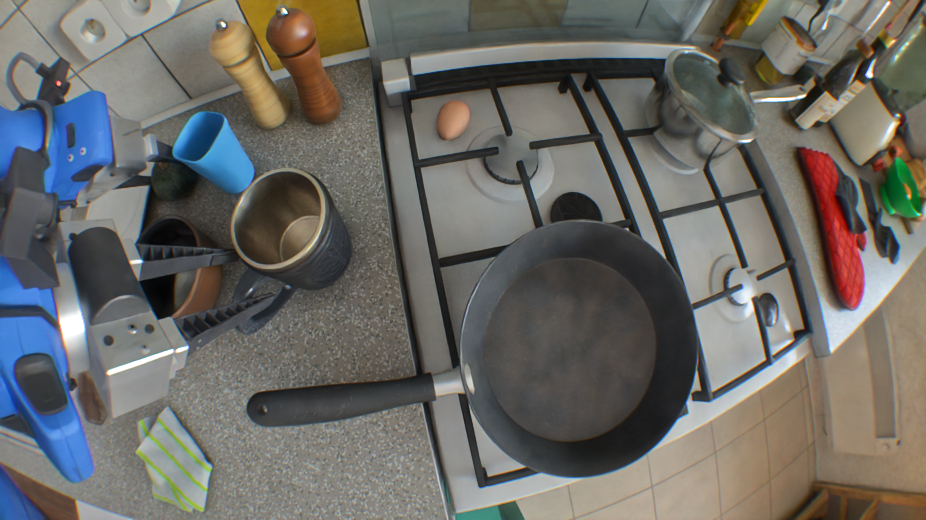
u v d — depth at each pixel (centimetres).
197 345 19.1
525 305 34.5
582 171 45.1
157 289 34.3
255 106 39.0
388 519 27.3
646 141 47.0
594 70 51.1
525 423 30.4
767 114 46.3
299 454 29.4
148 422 27.3
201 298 31.8
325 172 40.5
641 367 32.0
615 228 32.7
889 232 36.0
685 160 40.5
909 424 41.9
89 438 26.7
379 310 35.0
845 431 72.9
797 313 37.3
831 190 37.9
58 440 6.6
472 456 30.1
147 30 30.6
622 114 48.8
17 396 6.0
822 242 37.4
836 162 43.6
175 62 36.9
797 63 40.2
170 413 28.8
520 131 46.6
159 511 24.8
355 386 26.0
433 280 39.9
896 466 41.1
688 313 29.9
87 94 17.1
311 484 28.3
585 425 30.2
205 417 30.1
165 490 24.1
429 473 29.2
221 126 34.2
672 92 36.4
